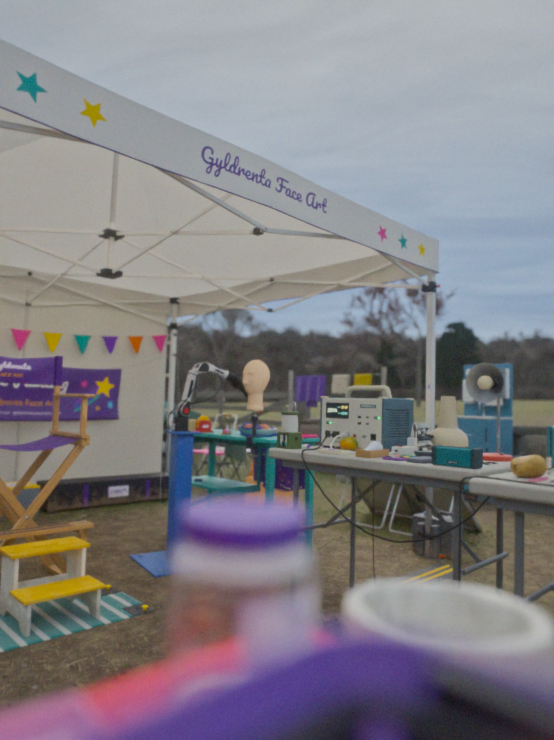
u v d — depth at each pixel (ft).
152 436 18.037
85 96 6.107
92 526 8.712
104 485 15.422
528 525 14.590
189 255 15.935
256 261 14.964
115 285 17.212
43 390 15.362
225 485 11.587
